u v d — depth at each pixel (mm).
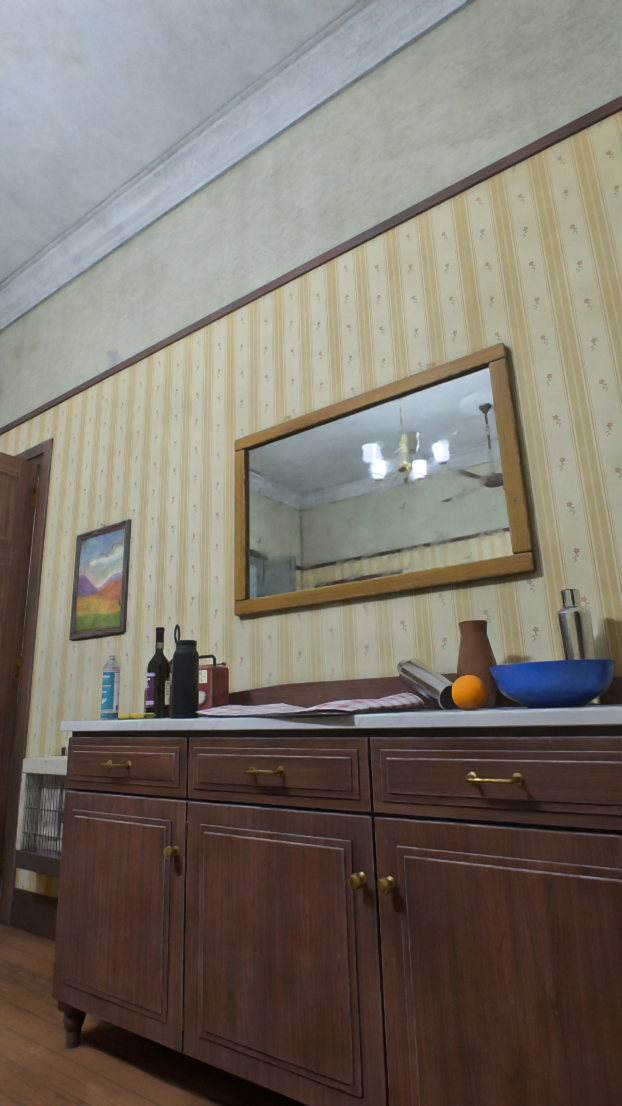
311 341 2283
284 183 2567
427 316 1997
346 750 1276
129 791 1640
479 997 1026
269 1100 1395
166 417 2712
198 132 2781
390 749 1223
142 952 1488
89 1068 1543
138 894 1534
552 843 1017
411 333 2021
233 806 1424
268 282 2478
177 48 2427
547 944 984
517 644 1614
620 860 955
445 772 1140
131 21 2323
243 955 1317
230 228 2724
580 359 1669
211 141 2789
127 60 2465
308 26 2365
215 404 2533
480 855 1077
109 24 2330
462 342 1900
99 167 2953
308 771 1316
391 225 2153
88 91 2584
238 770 1428
